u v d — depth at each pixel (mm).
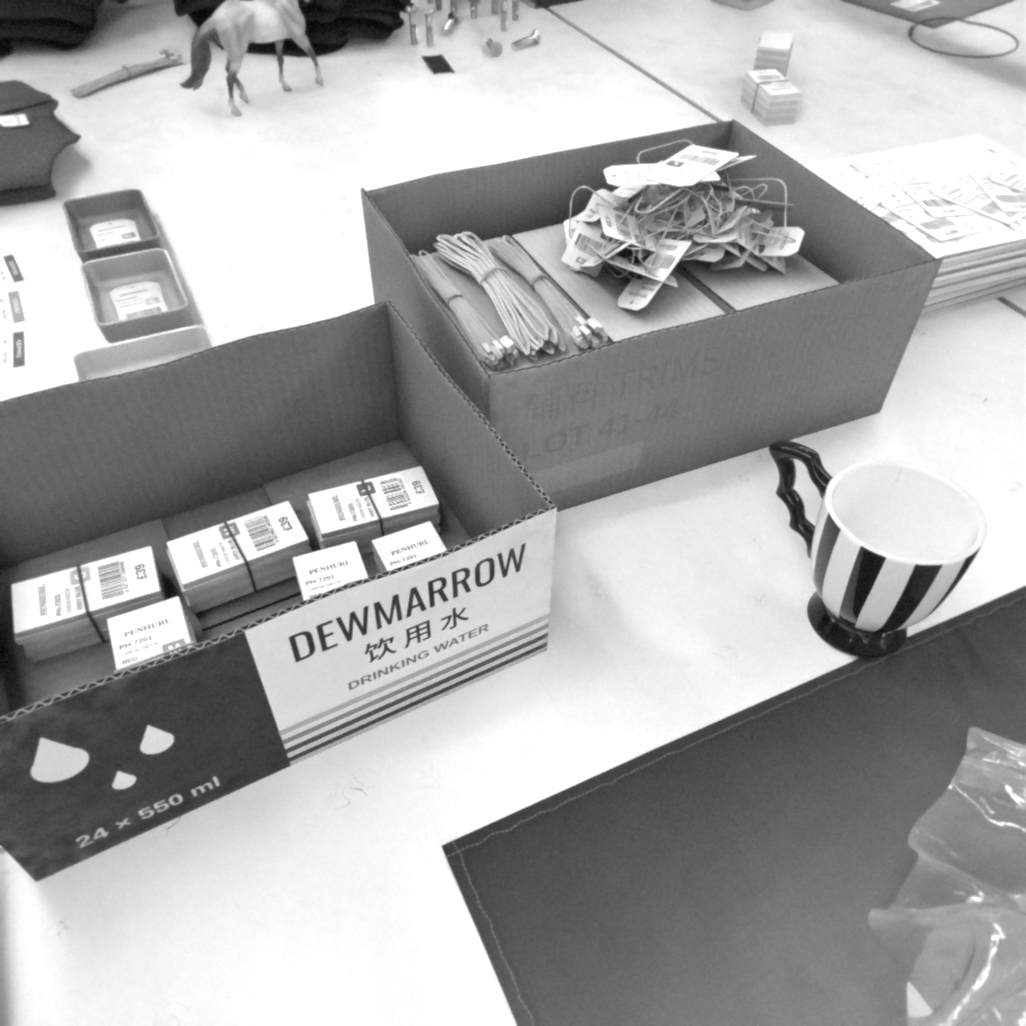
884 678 587
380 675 522
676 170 724
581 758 545
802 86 1315
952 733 559
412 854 502
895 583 525
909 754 549
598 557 661
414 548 600
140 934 472
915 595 530
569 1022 444
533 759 544
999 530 685
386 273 751
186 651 432
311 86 1299
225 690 463
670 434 686
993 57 1394
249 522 626
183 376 608
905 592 529
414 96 1279
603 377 614
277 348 629
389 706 549
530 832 511
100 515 650
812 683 584
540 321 676
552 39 1450
